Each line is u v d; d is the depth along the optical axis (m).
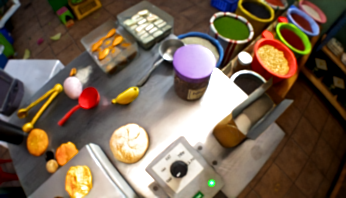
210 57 0.359
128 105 0.467
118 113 0.458
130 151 0.371
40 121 0.452
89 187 0.303
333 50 0.956
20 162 0.397
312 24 0.842
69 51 1.643
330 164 1.088
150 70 0.478
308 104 1.330
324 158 1.117
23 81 0.713
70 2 1.720
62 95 0.486
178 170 0.295
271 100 0.323
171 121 0.446
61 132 0.438
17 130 0.407
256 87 0.690
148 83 0.492
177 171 0.294
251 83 0.700
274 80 0.715
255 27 1.015
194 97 0.431
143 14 0.555
